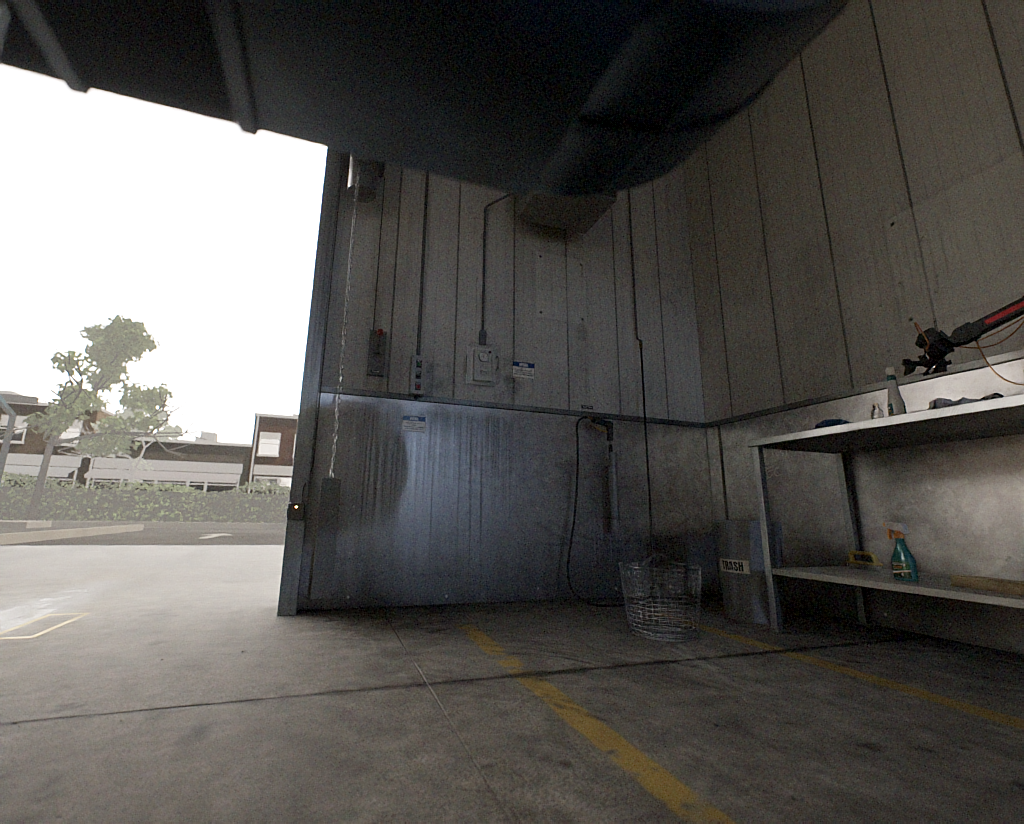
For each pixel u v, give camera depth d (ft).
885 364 7.999
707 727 3.844
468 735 3.626
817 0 1.341
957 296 7.144
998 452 6.555
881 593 7.761
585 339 11.074
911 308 7.706
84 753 3.253
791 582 9.247
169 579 11.345
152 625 6.850
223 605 8.380
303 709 4.044
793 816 2.708
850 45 9.056
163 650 5.652
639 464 10.853
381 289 9.707
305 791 2.860
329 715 3.935
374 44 1.249
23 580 10.769
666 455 11.145
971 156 7.129
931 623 7.100
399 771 3.102
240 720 3.810
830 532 8.622
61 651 5.537
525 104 1.422
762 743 3.586
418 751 3.367
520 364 10.376
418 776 3.047
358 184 9.020
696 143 1.842
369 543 8.640
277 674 4.897
